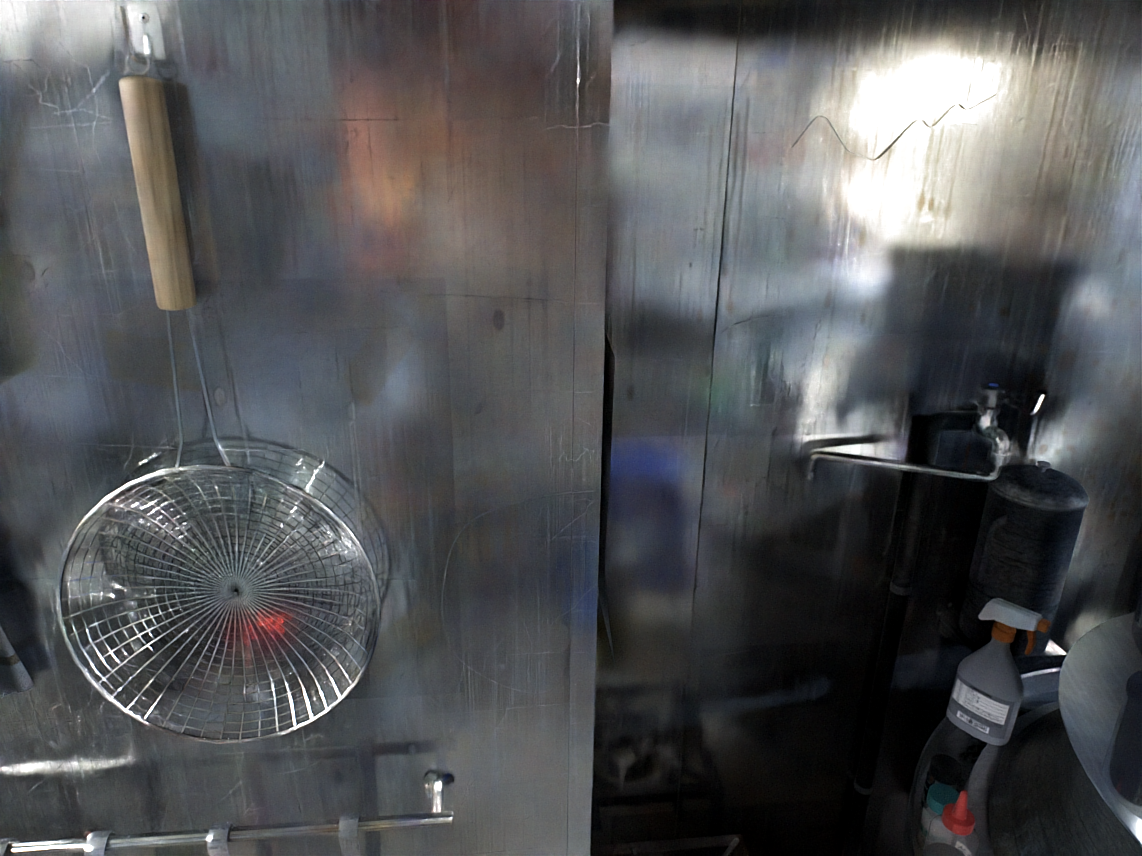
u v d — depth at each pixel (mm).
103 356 559
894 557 1484
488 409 602
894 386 1357
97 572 617
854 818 1677
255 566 629
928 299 1306
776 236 1243
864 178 1224
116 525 605
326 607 649
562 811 754
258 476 602
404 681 683
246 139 518
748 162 1198
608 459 649
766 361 1317
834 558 1471
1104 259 1313
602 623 1471
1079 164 1251
